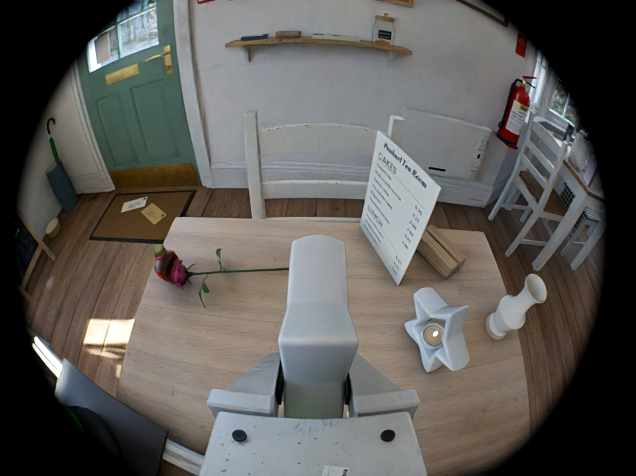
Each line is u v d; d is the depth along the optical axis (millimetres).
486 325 391
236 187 1795
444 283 456
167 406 300
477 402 305
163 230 1529
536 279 308
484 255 499
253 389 122
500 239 1559
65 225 1565
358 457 76
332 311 133
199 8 879
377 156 409
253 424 92
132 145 1544
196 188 1803
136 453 210
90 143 1446
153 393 309
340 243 172
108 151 1548
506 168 1616
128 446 214
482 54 956
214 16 934
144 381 319
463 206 1760
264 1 891
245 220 547
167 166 1685
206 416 300
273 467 72
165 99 1311
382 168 406
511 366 335
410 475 63
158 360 347
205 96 1311
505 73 995
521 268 1395
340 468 71
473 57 989
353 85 1253
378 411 104
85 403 237
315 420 96
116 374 927
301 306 139
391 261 454
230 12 926
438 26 904
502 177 1683
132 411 254
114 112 1315
